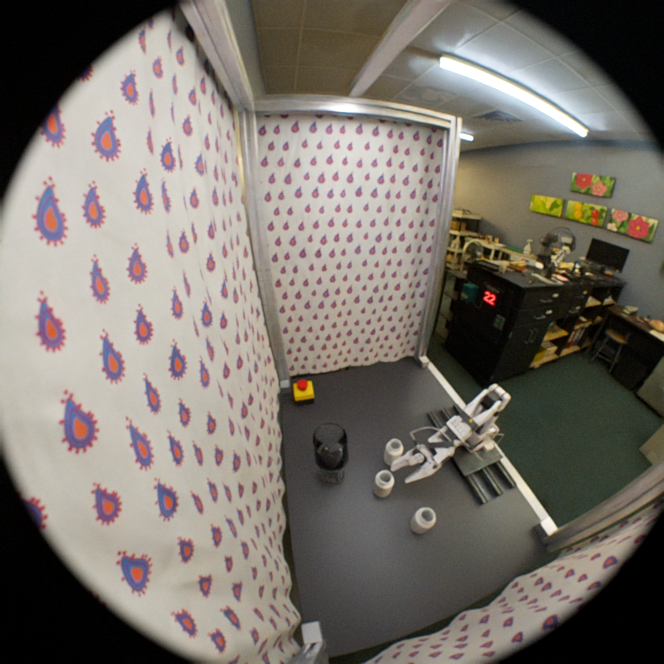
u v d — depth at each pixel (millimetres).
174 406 176
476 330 2040
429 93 1940
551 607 136
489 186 3990
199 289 250
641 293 1776
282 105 438
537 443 1455
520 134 2600
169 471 136
